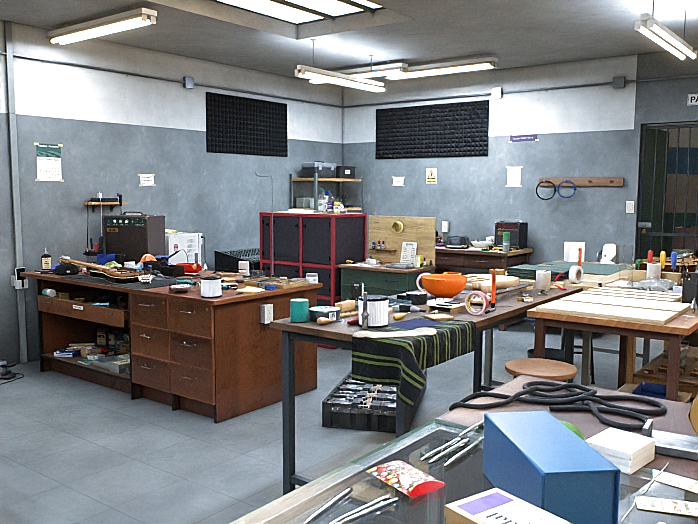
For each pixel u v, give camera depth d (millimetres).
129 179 6313
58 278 5079
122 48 6162
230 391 4255
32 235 5623
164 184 6625
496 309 3264
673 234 6528
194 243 6308
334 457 3659
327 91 8454
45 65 5611
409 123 8117
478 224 7700
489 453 1089
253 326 4375
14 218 5472
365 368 2644
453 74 7712
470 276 4143
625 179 6704
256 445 3827
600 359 5808
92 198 5946
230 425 4152
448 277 3711
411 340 2562
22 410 4422
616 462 1132
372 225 6327
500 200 7516
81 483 3326
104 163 6099
